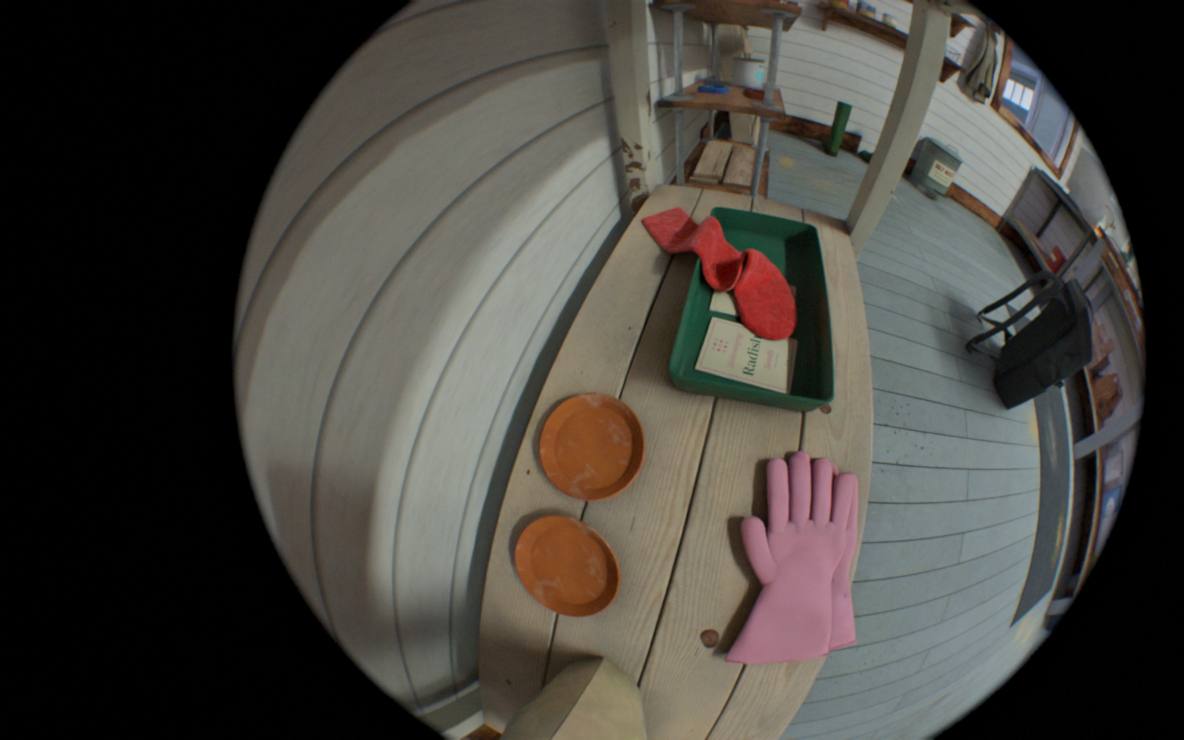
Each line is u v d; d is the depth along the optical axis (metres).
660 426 0.293
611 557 0.216
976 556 0.331
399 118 0.070
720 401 0.306
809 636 0.166
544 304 0.387
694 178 0.775
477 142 0.168
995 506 0.387
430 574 0.163
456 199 0.179
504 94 0.160
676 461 0.275
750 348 0.328
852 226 0.441
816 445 0.281
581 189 0.386
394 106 0.056
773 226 0.411
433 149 0.124
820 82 0.990
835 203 0.943
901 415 0.541
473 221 0.212
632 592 0.209
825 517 0.230
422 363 0.190
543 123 0.240
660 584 0.215
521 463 0.267
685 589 0.212
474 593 0.233
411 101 0.069
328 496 0.062
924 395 0.562
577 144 0.326
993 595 0.231
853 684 0.224
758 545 0.220
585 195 0.403
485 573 0.271
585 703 0.083
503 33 0.092
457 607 0.187
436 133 0.117
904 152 0.268
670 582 0.218
